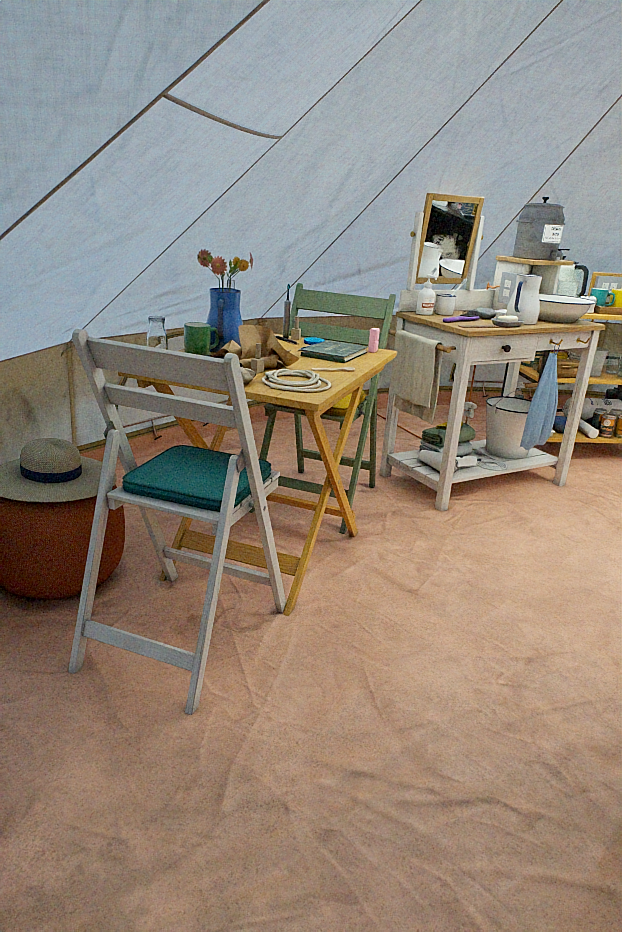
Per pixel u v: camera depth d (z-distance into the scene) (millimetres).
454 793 1475
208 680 1756
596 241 3541
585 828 1419
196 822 1362
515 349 2742
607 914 1252
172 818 1367
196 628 1960
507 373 3390
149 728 1587
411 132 2467
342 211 2811
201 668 1635
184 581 2190
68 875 1245
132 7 1209
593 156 3001
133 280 2505
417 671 1850
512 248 3588
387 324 2614
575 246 3571
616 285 3563
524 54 2345
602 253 3638
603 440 3524
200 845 1316
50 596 2004
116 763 1485
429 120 2456
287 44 1502
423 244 2833
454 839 1369
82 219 1643
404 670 1850
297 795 1439
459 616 2116
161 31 1265
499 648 1975
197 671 1629
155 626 1956
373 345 2343
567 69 2465
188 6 1249
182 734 1576
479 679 1838
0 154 1329
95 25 1208
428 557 2459
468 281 3033
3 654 1799
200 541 2221
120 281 2360
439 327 2687
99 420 2973
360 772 1508
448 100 2389
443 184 2909
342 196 2664
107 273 2129
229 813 1387
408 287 2875
